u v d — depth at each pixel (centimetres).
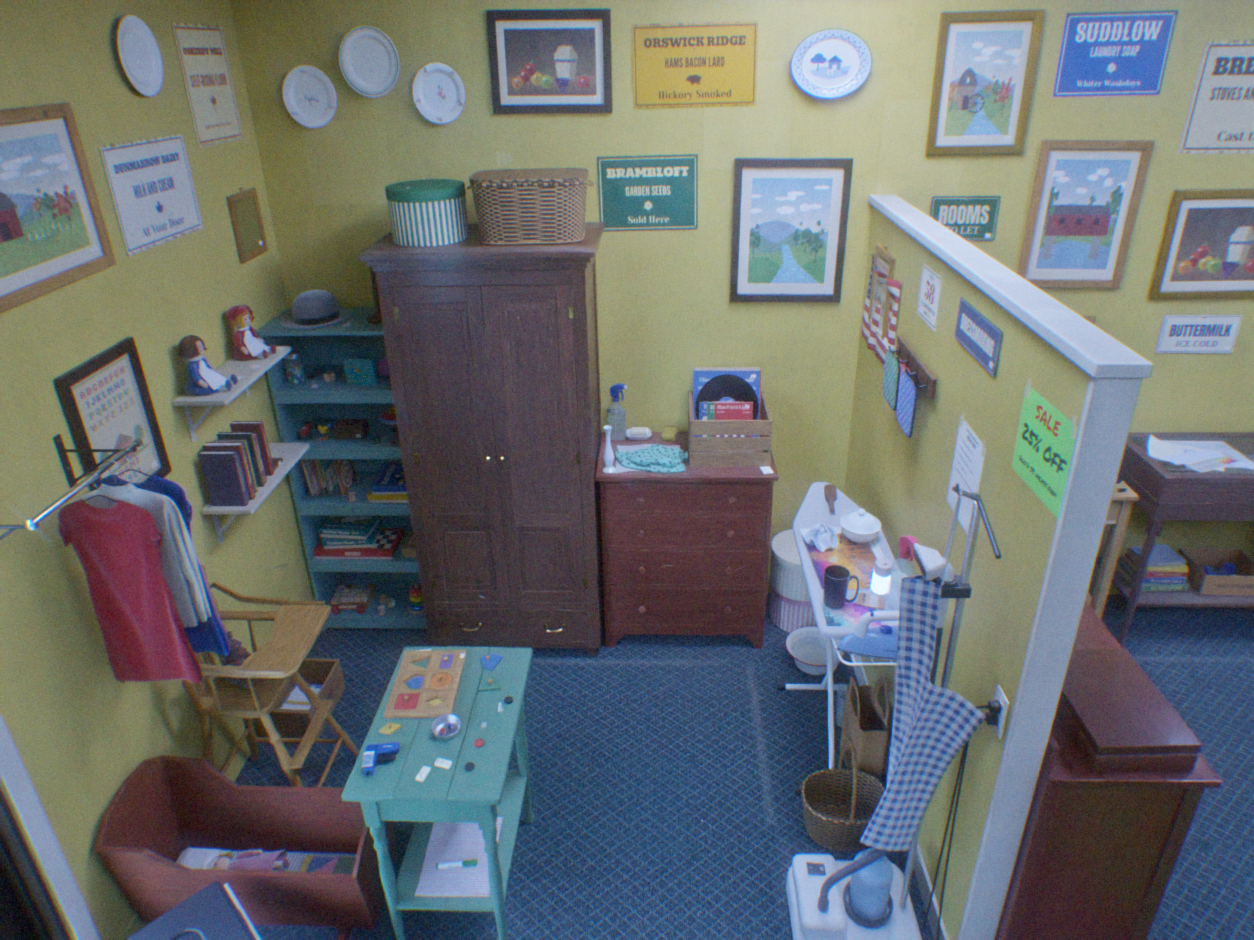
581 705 365.6
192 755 302.6
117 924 260.8
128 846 259.3
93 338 249.9
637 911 277.4
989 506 225.1
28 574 224.3
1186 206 345.7
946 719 220.7
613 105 339.2
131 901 261.3
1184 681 369.5
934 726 223.0
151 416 275.1
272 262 365.2
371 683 380.7
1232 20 316.9
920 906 276.3
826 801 313.3
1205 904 274.3
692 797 319.4
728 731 349.8
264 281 357.9
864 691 329.7
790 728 350.4
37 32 227.5
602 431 401.7
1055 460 186.4
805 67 328.7
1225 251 352.9
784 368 384.5
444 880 261.3
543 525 363.3
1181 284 359.6
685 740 345.8
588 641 389.1
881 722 316.8
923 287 282.3
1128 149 336.1
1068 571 186.3
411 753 241.6
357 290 376.6
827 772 308.9
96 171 251.1
